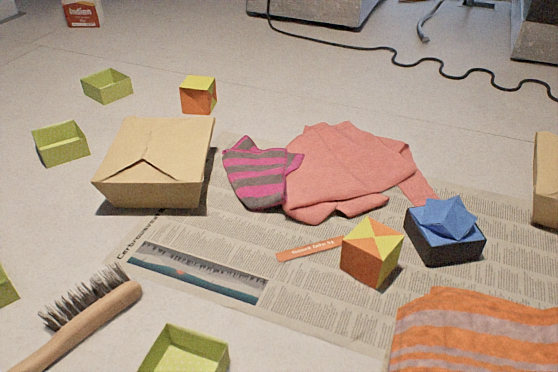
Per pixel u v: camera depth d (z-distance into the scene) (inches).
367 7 48.94
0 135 32.38
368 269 22.00
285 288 22.29
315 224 25.51
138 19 50.32
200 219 25.96
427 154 31.17
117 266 22.05
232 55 43.28
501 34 48.13
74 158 30.15
